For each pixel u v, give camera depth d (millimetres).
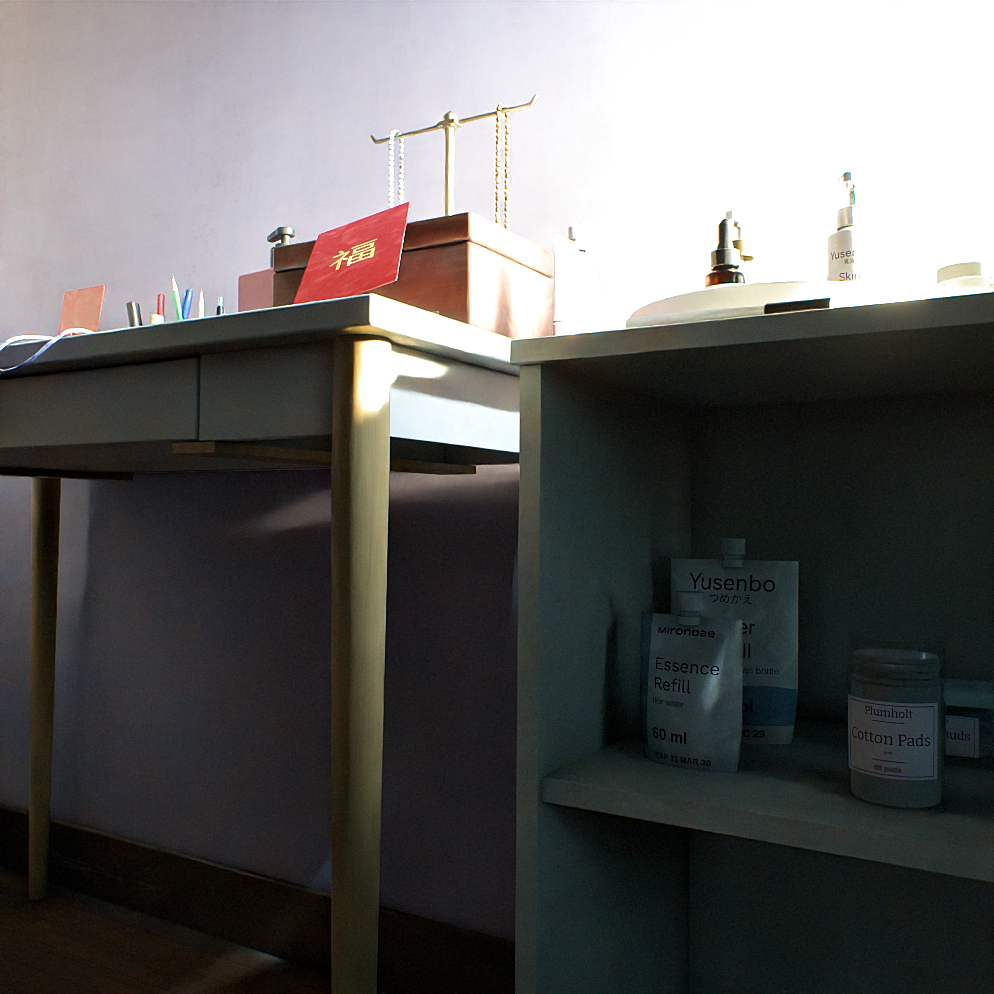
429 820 1184
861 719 650
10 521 1640
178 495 1429
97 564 1520
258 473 1347
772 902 933
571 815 748
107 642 1503
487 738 1145
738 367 720
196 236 1423
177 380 792
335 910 688
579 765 741
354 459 686
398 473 1222
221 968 1259
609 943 808
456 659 1170
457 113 1190
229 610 1369
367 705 687
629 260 1067
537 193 1129
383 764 1223
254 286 1101
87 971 1247
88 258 1551
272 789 1318
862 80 945
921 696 633
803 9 976
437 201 1202
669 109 1047
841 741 829
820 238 961
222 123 1401
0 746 1639
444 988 1153
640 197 1062
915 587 874
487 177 1165
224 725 1368
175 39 1458
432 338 717
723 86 1017
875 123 937
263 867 1323
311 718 1286
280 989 1204
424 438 759
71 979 1225
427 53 1216
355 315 662
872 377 764
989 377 759
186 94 1442
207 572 1394
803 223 970
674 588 866
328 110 1298
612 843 814
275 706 1319
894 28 931
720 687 726
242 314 717
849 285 696
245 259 1370
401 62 1236
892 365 704
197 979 1228
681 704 736
